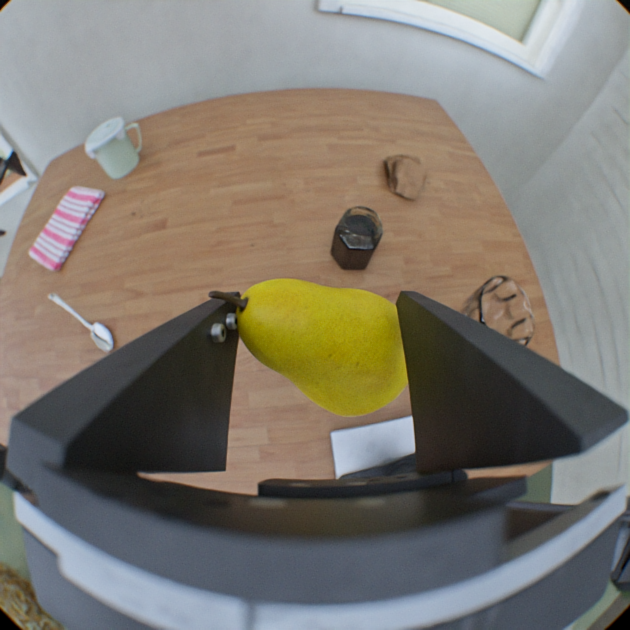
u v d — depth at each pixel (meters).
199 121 0.574
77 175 0.520
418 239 0.475
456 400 0.061
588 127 0.620
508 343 0.054
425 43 0.554
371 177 0.518
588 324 0.937
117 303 0.411
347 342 0.102
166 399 0.051
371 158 0.538
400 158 0.493
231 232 0.461
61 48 0.259
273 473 0.345
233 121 0.571
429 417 0.077
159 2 0.301
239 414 0.370
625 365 0.655
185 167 0.514
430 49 0.575
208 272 0.436
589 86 0.425
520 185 1.288
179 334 0.063
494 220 0.509
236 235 0.460
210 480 0.334
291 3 0.424
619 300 0.709
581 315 0.988
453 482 0.054
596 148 0.630
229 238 0.457
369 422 0.374
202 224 0.465
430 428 0.075
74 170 0.528
